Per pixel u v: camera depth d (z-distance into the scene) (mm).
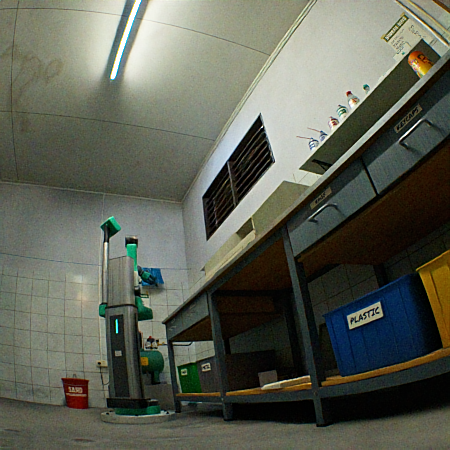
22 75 2144
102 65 2336
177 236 4102
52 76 2277
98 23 1946
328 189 1002
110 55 2264
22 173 3305
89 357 2883
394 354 740
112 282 1970
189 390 2087
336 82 1789
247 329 2292
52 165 3322
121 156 3444
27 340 2632
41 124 2739
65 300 3060
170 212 4232
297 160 2126
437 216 972
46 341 2737
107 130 3050
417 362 633
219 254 2135
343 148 1635
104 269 2098
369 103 1339
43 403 2373
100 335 3046
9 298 2735
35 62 2078
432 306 658
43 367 2580
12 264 2925
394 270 1338
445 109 601
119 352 1727
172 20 2084
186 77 2646
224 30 2244
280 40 2381
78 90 2508
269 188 2418
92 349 2942
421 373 601
